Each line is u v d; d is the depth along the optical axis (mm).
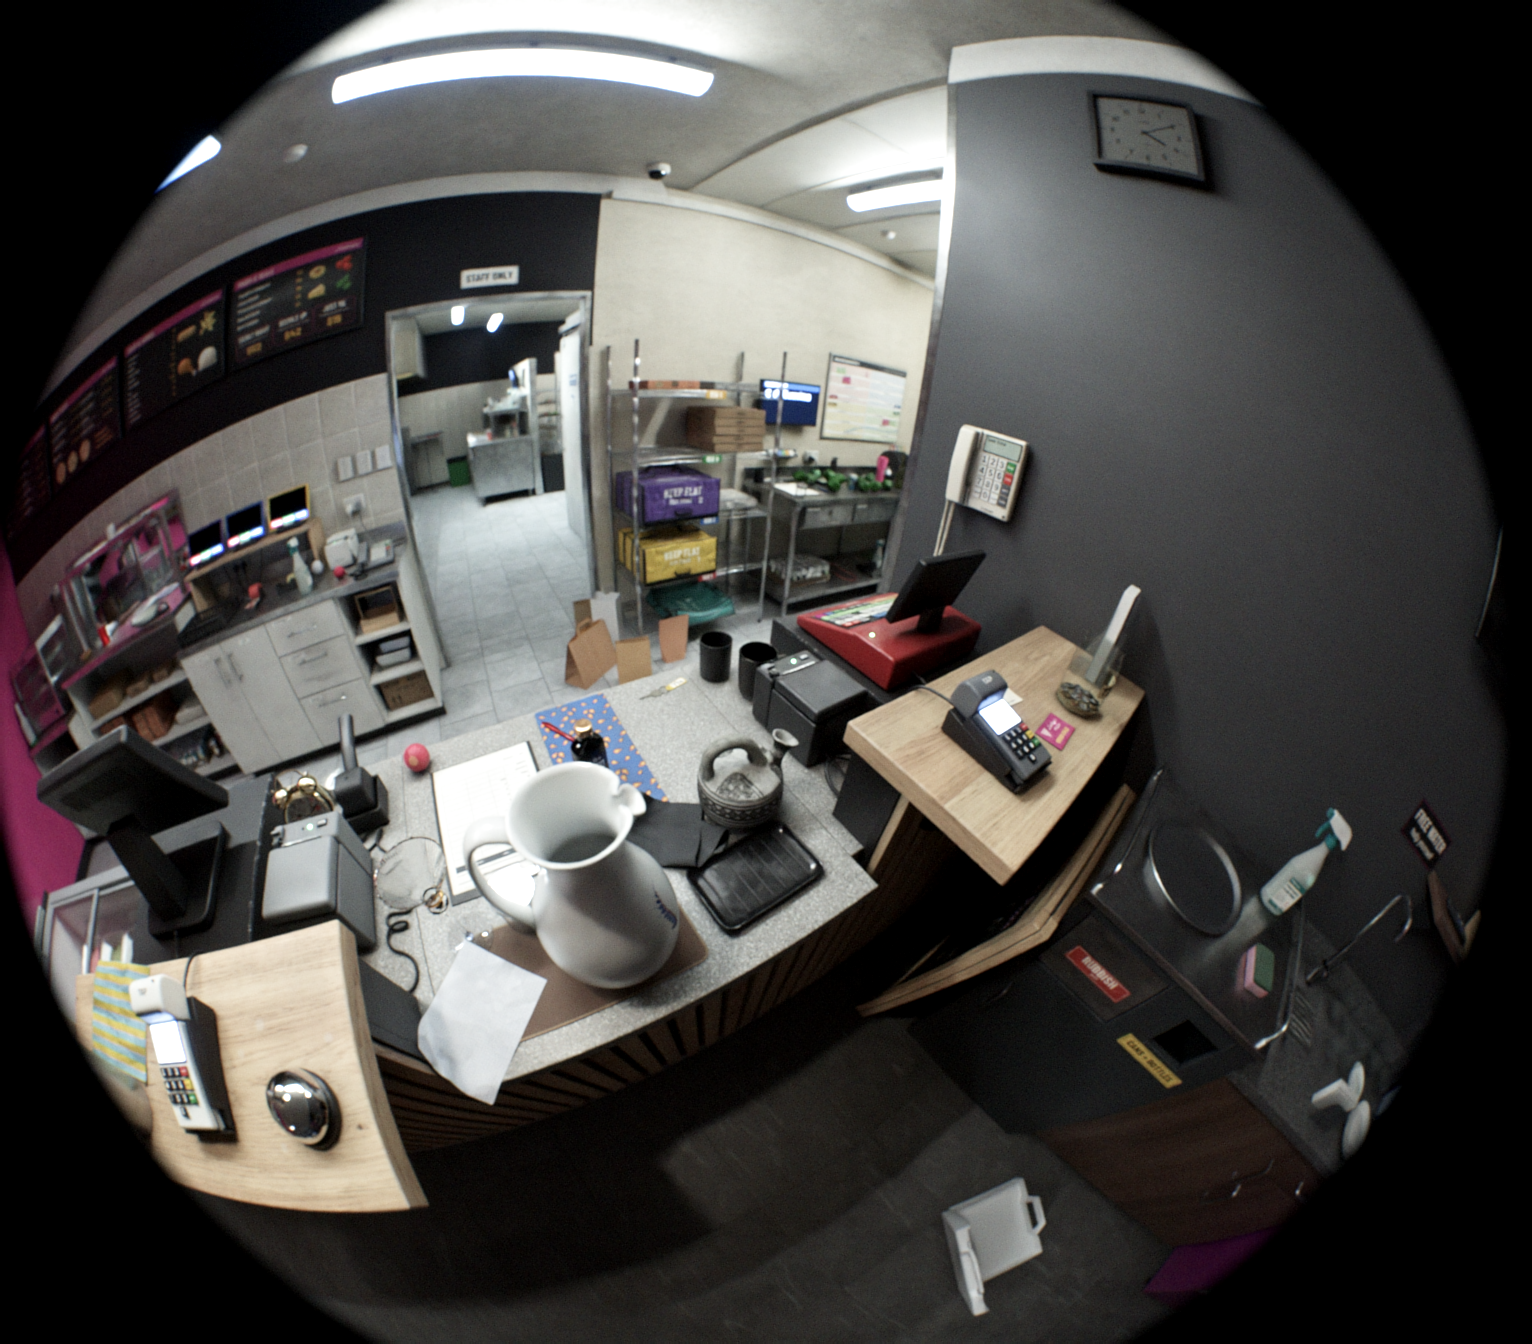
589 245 1641
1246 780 613
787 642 1139
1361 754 334
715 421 2300
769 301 2362
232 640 1186
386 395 1536
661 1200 693
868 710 957
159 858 244
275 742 1518
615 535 2773
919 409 1124
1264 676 555
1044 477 902
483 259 1402
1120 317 573
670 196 1610
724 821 731
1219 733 670
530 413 5173
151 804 255
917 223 1771
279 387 1115
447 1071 374
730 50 450
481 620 3014
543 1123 831
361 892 505
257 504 1273
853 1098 993
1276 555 479
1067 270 609
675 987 537
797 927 628
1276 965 358
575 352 3234
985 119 468
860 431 3360
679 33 348
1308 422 312
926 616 965
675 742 931
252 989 208
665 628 2638
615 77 503
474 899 593
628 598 3074
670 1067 1055
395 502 1864
